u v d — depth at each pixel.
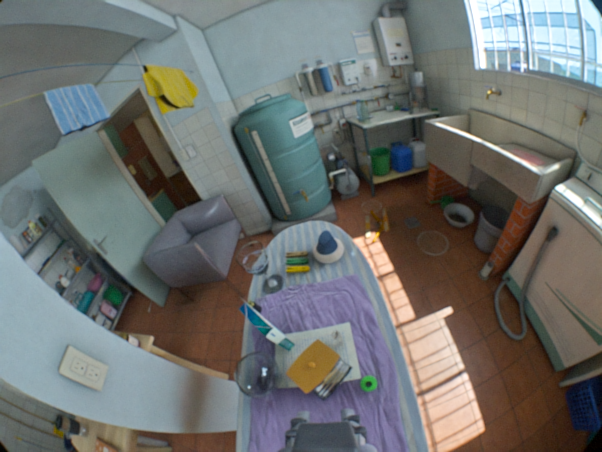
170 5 0.652
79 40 0.367
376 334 0.333
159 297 1.759
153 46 0.929
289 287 0.501
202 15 0.992
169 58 1.038
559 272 0.362
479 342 0.678
